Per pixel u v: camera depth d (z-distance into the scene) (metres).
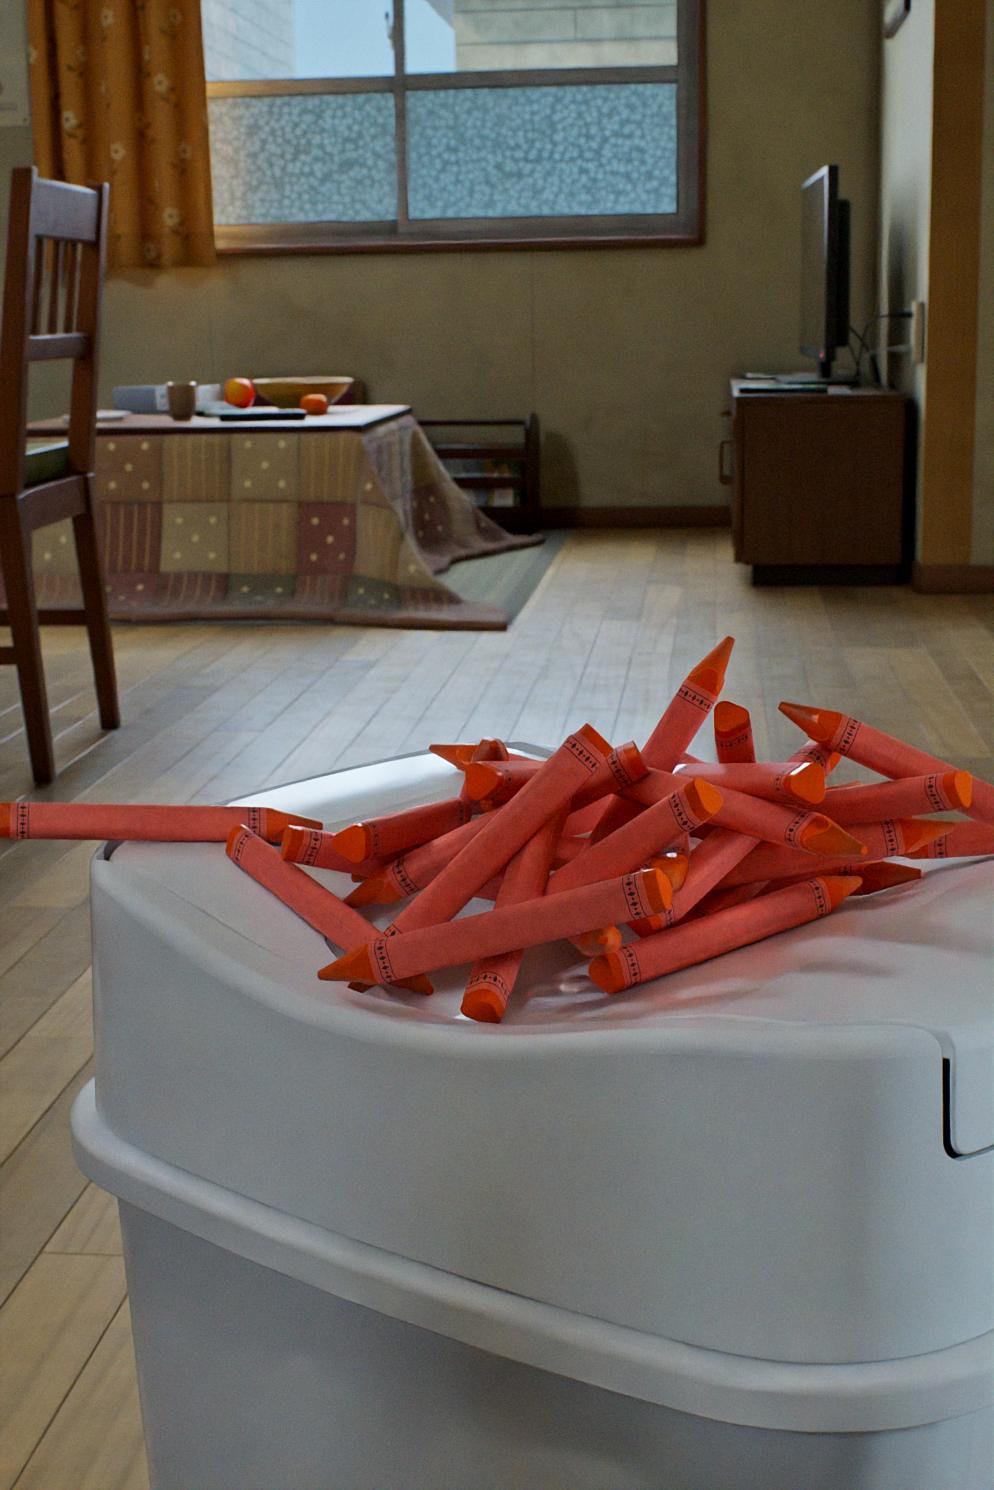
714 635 3.812
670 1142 0.476
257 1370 0.589
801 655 3.576
